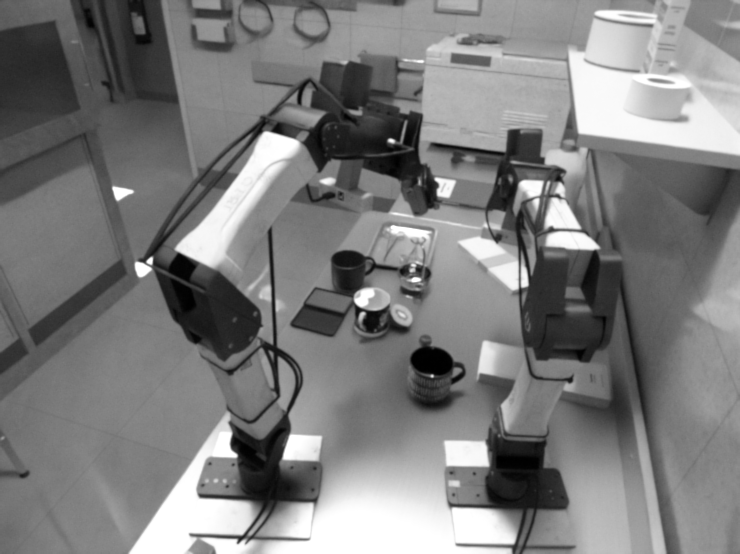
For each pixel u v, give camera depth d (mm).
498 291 1301
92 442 1894
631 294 1130
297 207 3531
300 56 2998
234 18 2984
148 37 5000
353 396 994
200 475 819
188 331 592
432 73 2031
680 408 756
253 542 751
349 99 627
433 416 960
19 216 1968
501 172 913
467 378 1045
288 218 3395
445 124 2132
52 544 1575
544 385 642
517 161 784
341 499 814
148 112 5164
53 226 2133
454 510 796
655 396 865
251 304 572
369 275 1341
